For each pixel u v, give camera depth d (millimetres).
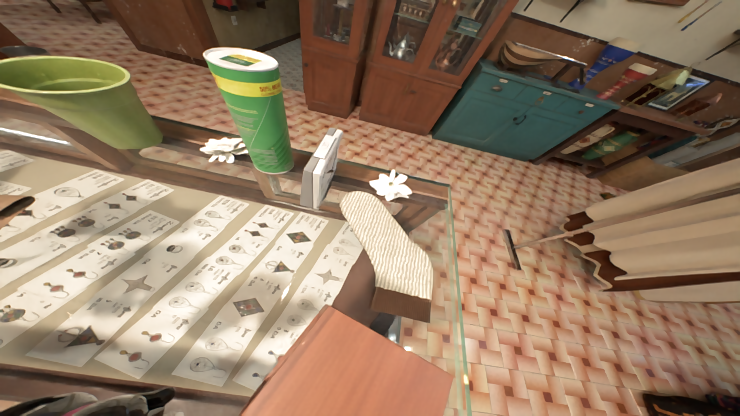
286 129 268
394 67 1580
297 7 3169
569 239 1274
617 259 959
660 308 1323
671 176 2039
